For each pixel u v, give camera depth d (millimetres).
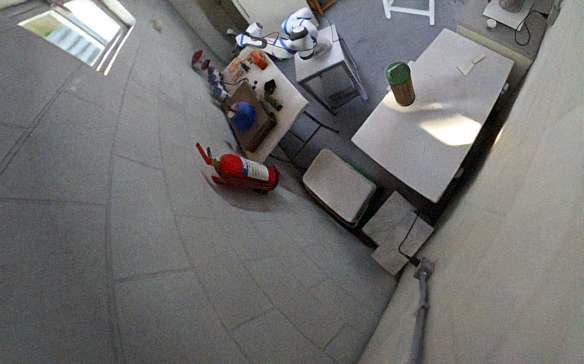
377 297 633
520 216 260
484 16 1360
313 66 1377
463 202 846
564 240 135
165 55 578
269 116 1030
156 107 345
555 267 117
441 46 1279
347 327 337
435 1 2878
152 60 419
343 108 1936
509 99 1569
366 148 922
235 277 224
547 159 297
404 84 881
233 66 1317
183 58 832
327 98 1827
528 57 1206
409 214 1037
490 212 407
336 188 1193
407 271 904
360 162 1652
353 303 497
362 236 1276
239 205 538
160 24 579
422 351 132
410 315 300
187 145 456
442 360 94
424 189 827
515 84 1474
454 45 1285
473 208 589
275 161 1299
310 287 440
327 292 474
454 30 2544
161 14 662
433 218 1416
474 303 172
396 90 912
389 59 2280
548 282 109
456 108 1049
